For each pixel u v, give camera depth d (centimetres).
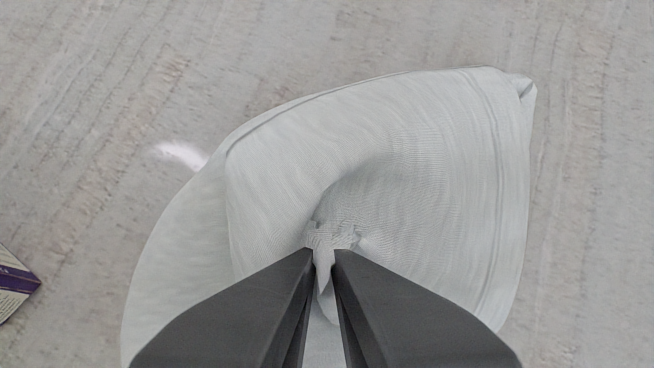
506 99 17.4
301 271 11.5
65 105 25.5
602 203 25.3
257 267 12.5
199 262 16.7
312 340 14.4
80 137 25.0
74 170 24.4
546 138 26.4
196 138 25.3
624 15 29.3
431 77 16.4
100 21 27.3
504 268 17.4
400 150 13.2
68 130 25.1
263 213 12.6
